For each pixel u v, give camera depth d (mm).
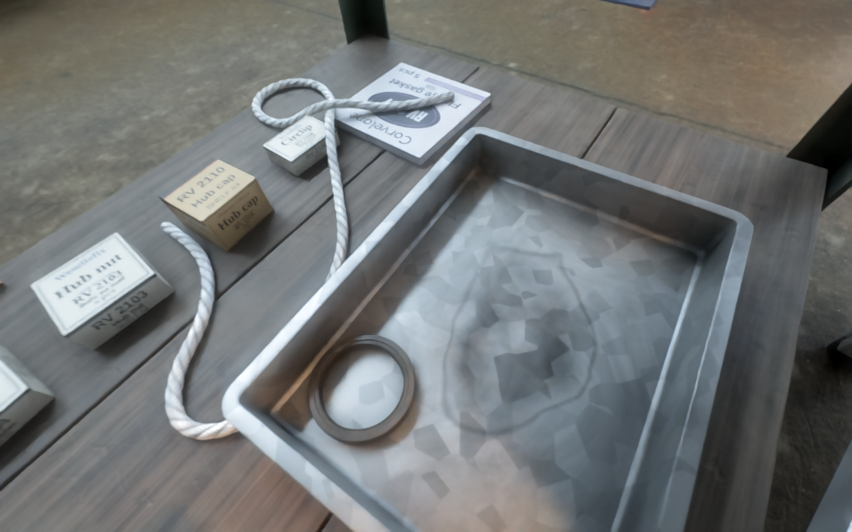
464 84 512
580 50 860
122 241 339
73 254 374
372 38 603
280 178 422
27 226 627
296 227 381
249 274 348
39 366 306
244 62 910
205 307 319
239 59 920
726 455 245
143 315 329
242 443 264
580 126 447
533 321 303
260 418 240
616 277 322
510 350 290
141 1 1167
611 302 309
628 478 238
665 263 328
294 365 275
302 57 909
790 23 881
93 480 256
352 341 290
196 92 842
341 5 564
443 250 348
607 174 335
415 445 255
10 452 269
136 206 408
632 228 351
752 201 367
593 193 353
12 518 245
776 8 927
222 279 347
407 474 245
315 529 234
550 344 291
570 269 329
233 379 291
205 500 246
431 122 447
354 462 251
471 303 315
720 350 239
